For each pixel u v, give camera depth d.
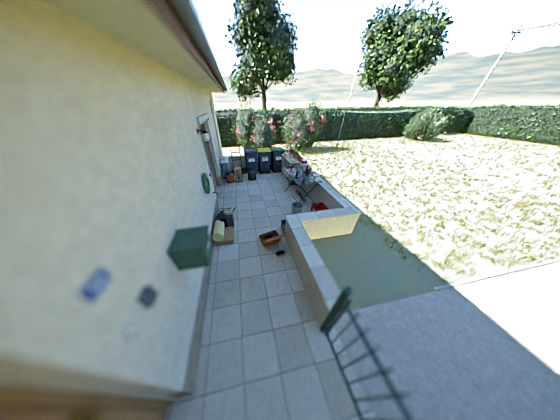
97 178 0.781
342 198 3.404
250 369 1.643
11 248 0.472
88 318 0.660
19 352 0.462
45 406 0.664
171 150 1.681
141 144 1.171
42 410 0.654
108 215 0.817
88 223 0.709
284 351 1.759
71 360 0.584
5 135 0.488
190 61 1.583
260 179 5.739
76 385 0.711
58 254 0.585
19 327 0.468
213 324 1.982
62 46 0.693
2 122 0.486
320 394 1.497
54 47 0.660
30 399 0.614
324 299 1.662
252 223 3.640
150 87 1.407
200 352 1.759
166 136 1.604
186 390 1.372
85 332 0.642
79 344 0.616
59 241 0.593
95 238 0.733
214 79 2.693
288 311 2.096
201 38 1.163
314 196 4.430
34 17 0.603
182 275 1.571
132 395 1.049
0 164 0.471
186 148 2.174
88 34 0.833
